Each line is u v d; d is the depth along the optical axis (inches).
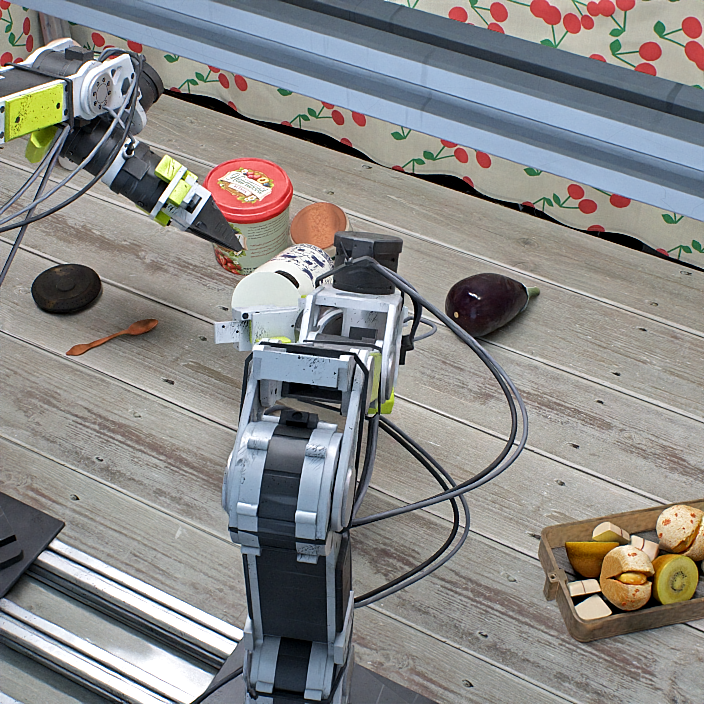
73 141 51.55
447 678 47.39
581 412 57.03
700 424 56.56
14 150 70.86
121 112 49.84
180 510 52.93
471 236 65.79
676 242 63.92
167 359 59.24
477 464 54.82
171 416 56.69
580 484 54.07
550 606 49.68
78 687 47.02
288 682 38.04
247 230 61.02
